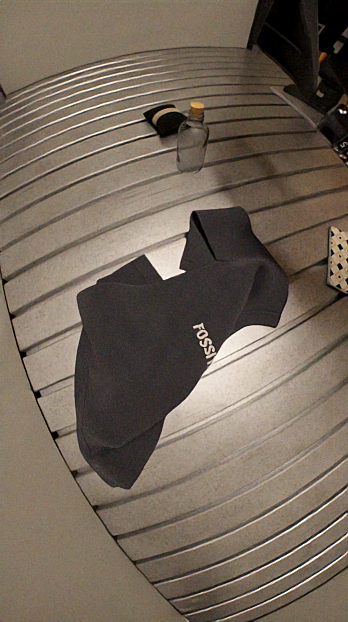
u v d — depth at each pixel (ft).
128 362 0.633
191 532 0.641
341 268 0.832
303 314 0.818
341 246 0.854
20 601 0.176
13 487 0.398
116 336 0.635
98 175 0.933
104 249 0.832
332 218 0.919
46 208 0.864
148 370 0.635
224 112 1.039
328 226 0.904
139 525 0.641
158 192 0.891
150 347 0.651
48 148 0.942
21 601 0.178
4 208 0.862
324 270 0.857
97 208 0.867
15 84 1.053
